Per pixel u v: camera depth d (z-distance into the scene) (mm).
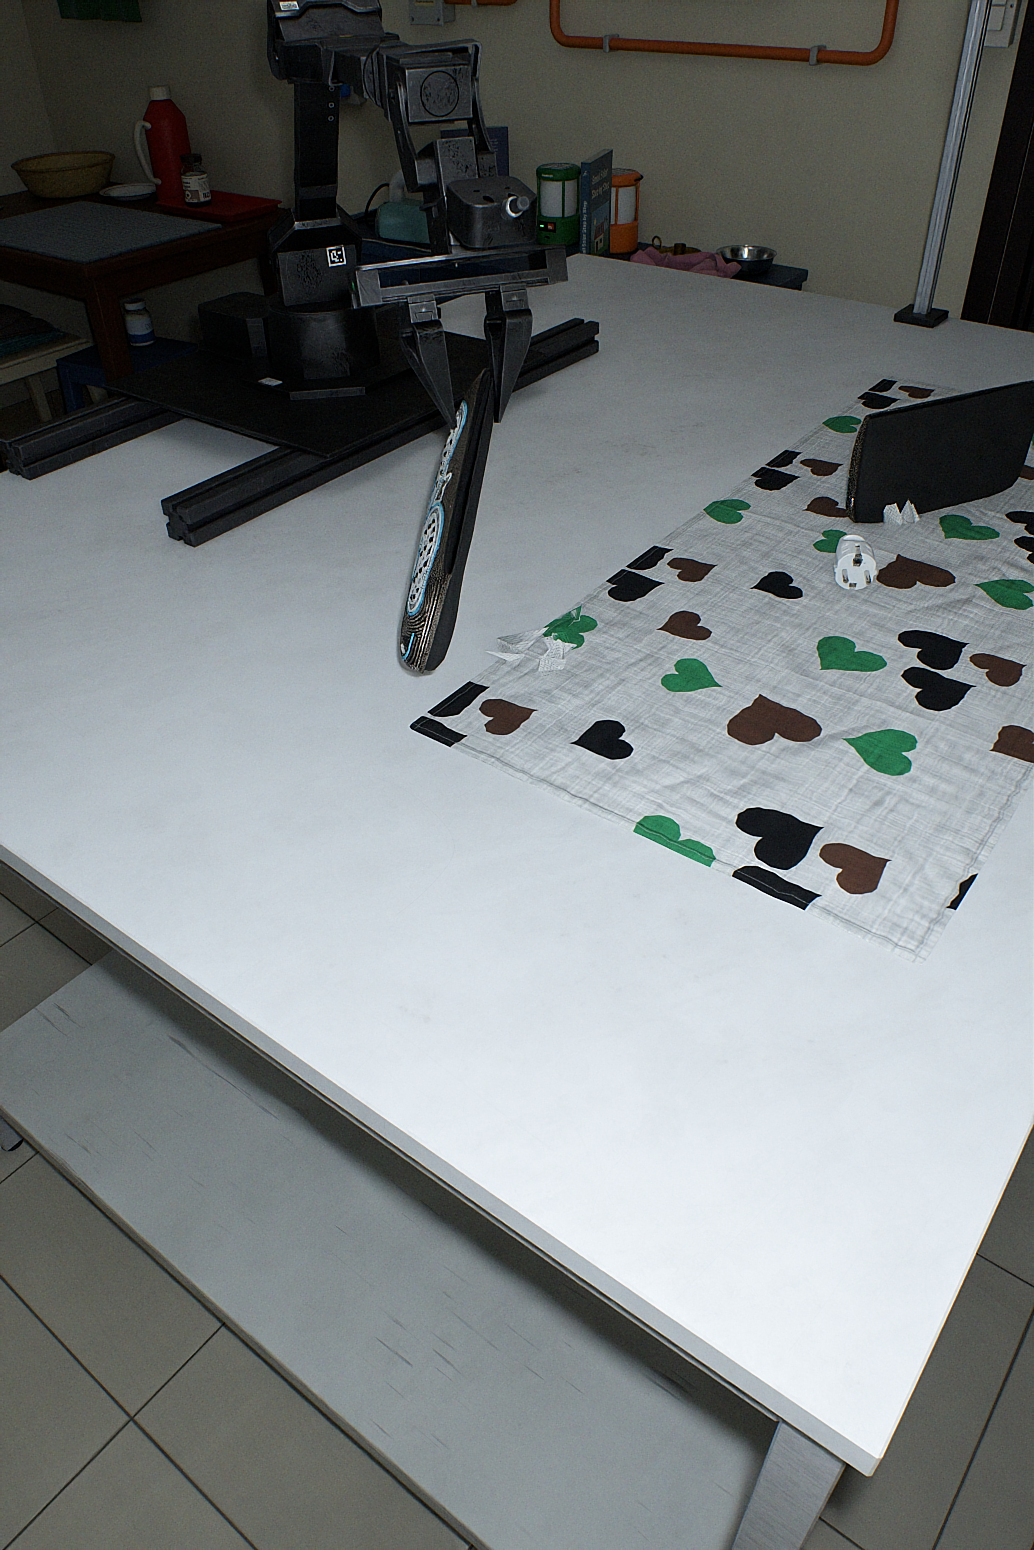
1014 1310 1339
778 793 737
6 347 2940
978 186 1887
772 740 784
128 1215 1234
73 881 687
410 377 1266
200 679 863
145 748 794
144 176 3221
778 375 1383
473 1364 1101
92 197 3122
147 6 2864
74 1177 1287
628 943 638
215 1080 1377
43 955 1834
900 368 1398
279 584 981
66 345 3035
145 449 1235
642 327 1547
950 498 1065
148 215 2865
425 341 731
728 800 734
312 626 923
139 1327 1346
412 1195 1249
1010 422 1046
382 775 764
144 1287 1386
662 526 1055
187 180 2894
